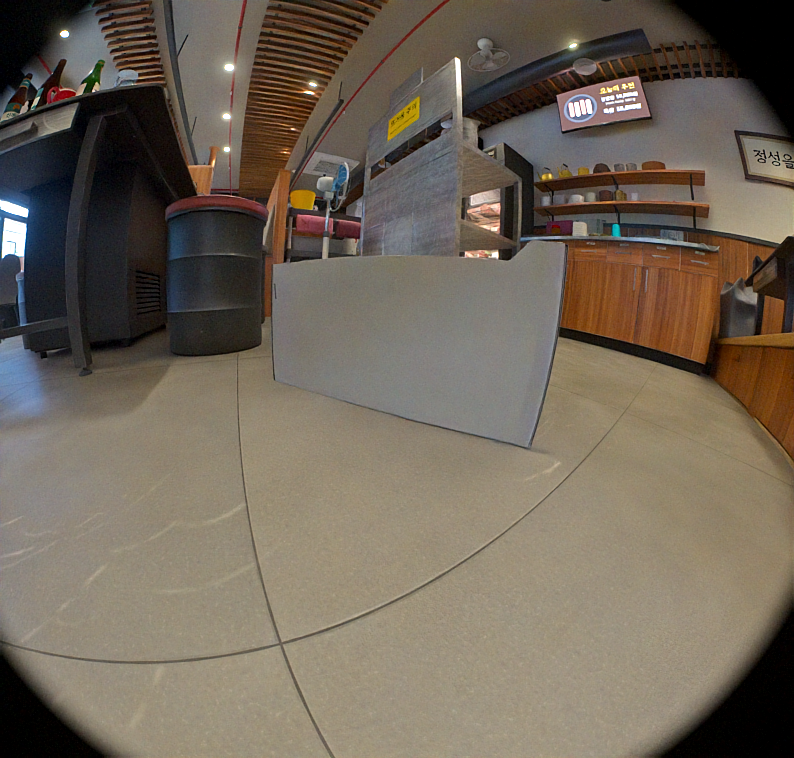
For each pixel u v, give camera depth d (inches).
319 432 12.41
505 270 10.22
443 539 6.68
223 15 24.19
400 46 51.65
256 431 11.84
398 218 45.66
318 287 15.03
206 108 74.35
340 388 16.11
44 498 3.96
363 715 2.15
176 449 9.30
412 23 39.30
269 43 42.93
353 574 5.45
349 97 86.01
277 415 13.71
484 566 5.65
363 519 7.38
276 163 147.73
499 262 10.22
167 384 16.34
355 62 61.36
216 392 15.93
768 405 9.22
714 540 3.61
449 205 34.12
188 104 66.36
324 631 3.87
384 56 57.77
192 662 2.36
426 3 29.47
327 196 60.96
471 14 31.20
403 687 2.74
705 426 12.49
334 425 13.22
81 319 14.63
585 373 28.42
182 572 4.35
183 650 2.53
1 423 5.51
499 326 11.06
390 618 4.31
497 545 6.32
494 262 10.32
